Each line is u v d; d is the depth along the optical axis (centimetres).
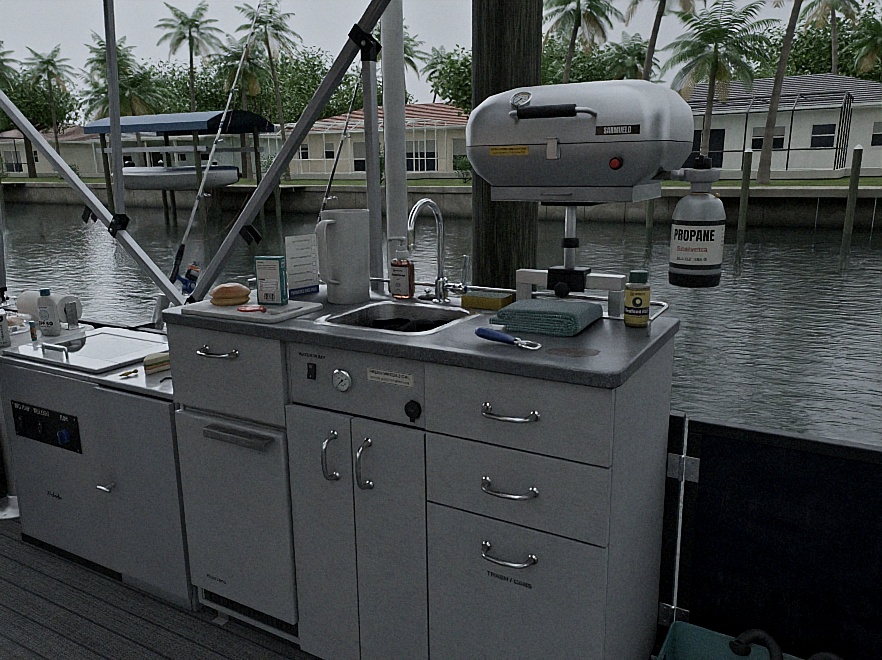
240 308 169.8
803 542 157.6
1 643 193.2
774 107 2540.1
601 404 123.1
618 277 159.1
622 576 141.3
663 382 156.3
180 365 178.8
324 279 175.4
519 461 133.9
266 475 169.2
